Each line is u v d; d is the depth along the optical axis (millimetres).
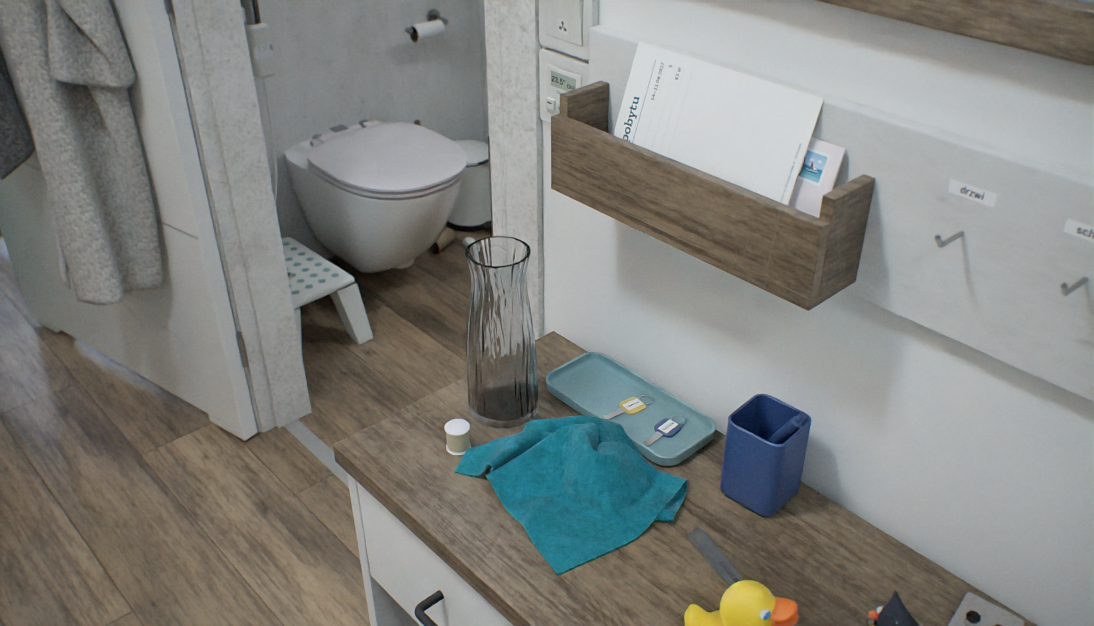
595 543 938
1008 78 713
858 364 916
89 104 1900
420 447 1060
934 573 906
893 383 894
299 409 2385
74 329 2616
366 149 2655
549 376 1140
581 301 1203
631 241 1092
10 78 2192
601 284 1161
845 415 951
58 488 2196
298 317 2491
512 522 965
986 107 734
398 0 2849
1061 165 708
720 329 1038
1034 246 728
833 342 929
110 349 2534
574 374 1162
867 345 900
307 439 2326
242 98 1956
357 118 2918
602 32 981
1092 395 737
